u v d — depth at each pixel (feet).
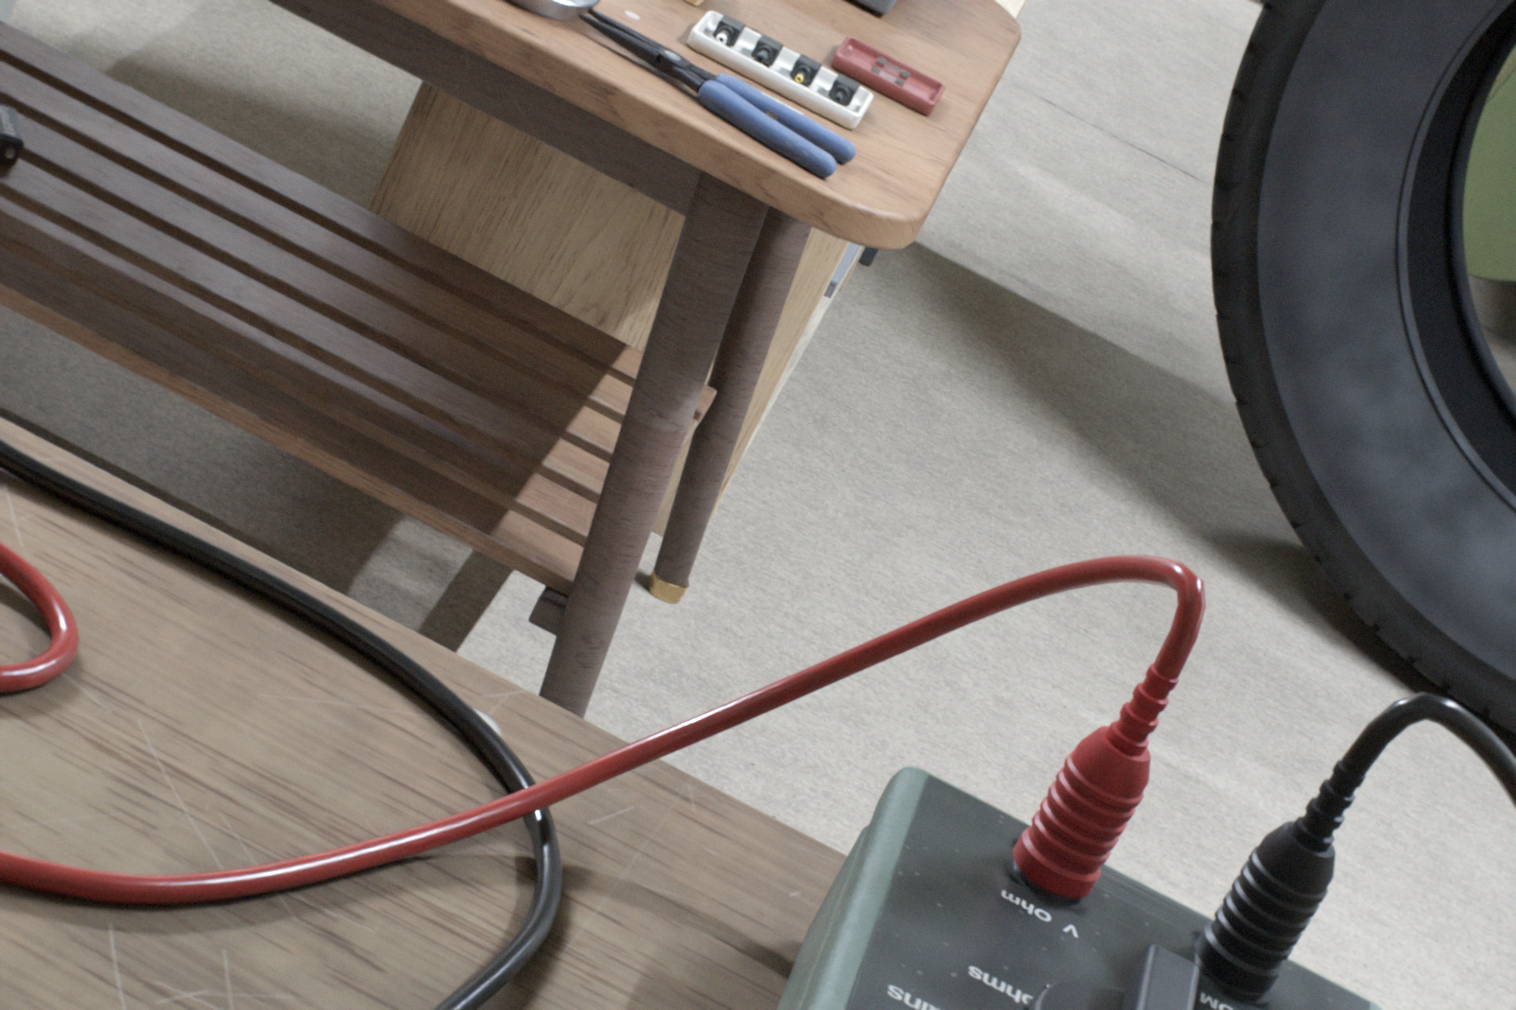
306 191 7.685
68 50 9.202
